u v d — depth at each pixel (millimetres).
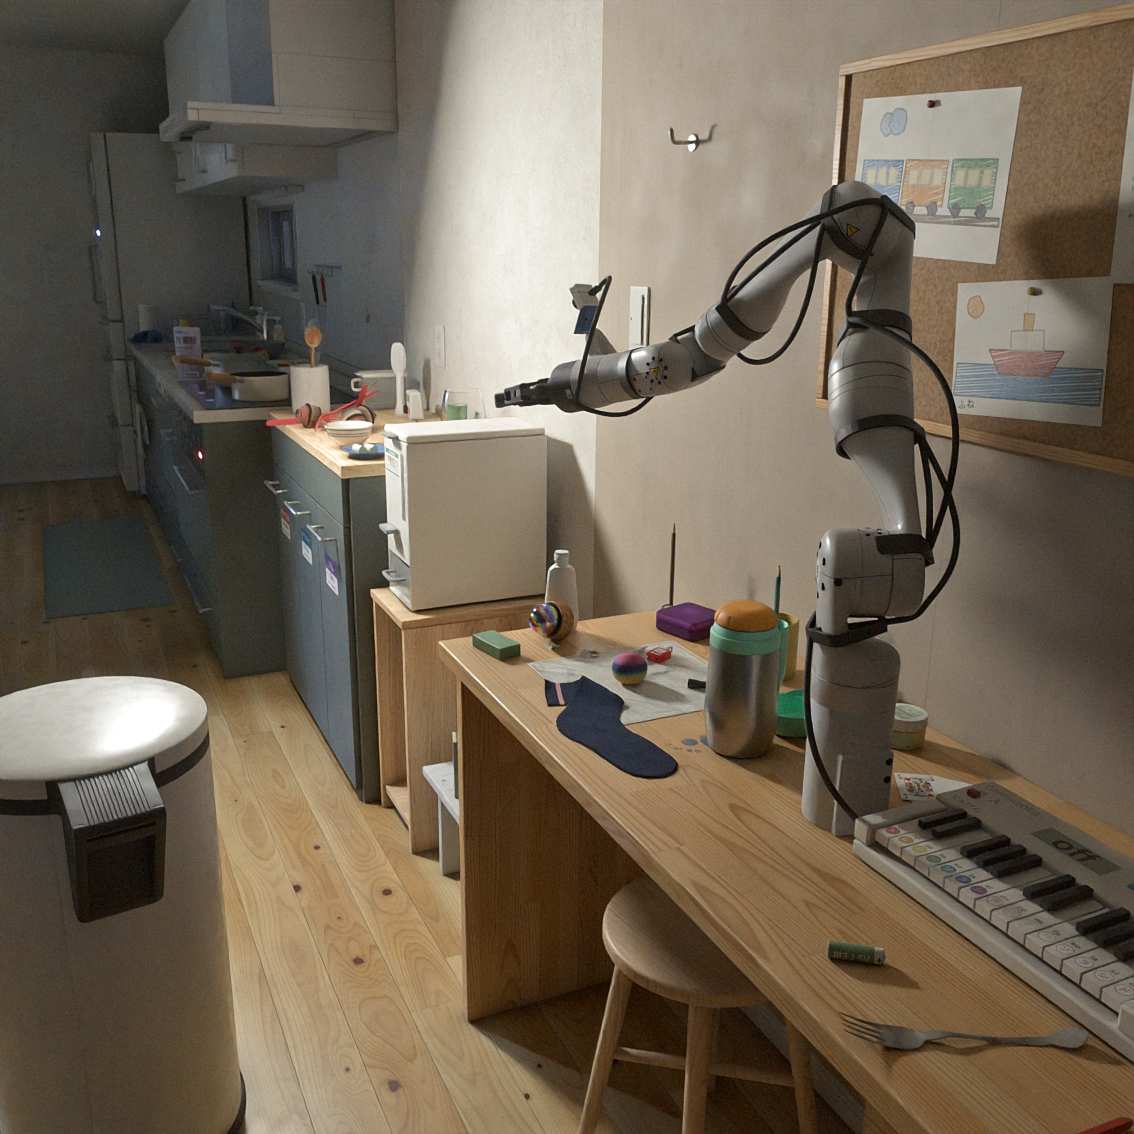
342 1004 2011
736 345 1424
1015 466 1301
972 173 1294
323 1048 1901
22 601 4215
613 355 1564
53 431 6251
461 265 2925
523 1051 1900
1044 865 1063
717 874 1126
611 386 1557
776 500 1747
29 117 5810
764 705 1353
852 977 969
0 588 4367
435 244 3096
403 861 2478
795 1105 1787
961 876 1048
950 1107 823
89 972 1462
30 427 6196
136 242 5536
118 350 5630
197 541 3770
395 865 2462
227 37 3681
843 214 1250
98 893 1415
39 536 5132
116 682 1655
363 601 2592
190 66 4592
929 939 1023
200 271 5697
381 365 3721
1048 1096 835
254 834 2583
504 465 2399
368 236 3692
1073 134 1164
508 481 2413
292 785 2818
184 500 4024
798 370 1658
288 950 2163
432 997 2033
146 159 5458
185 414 3674
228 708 3275
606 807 1258
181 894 1525
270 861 2472
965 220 1312
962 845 1102
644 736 1439
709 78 1786
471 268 2860
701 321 1438
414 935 2214
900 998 943
